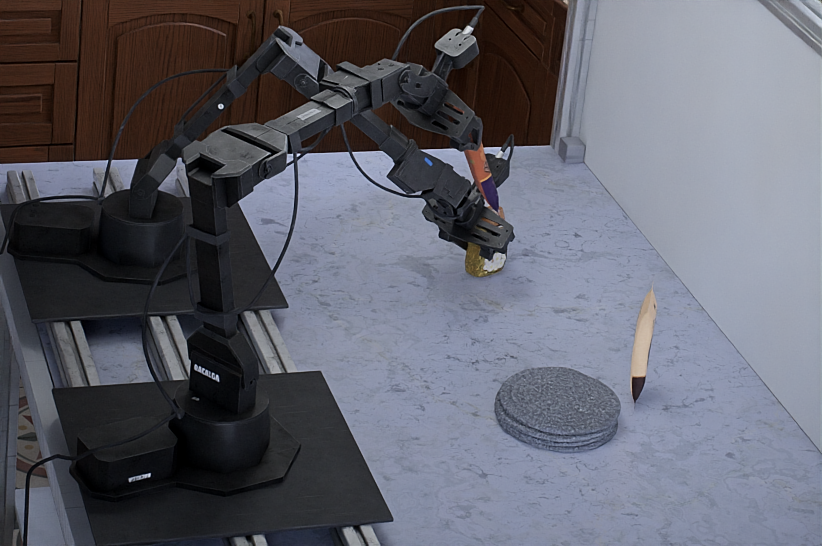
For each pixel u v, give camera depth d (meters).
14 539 4.378
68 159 5.233
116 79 5.202
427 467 3.155
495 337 3.521
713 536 3.081
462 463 3.175
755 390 3.464
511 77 5.188
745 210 3.537
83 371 3.218
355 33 5.377
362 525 2.934
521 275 3.724
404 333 3.498
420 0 5.402
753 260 3.514
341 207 3.878
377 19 5.393
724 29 3.596
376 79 3.040
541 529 3.047
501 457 3.202
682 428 3.334
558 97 4.173
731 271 3.589
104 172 3.817
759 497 3.185
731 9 3.570
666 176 3.820
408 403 3.308
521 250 3.808
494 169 3.604
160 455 2.937
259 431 2.995
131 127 5.262
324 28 5.342
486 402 3.337
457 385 3.372
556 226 3.909
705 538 3.074
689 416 3.369
